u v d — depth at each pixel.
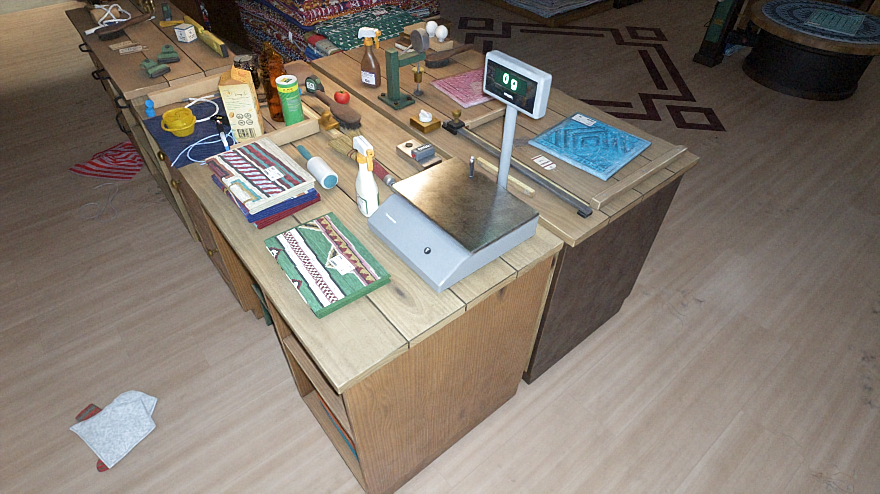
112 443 1.655
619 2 5.067
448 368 1.294
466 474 1.627
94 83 3.682
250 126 1.556
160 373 1.883
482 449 1.690
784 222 2.608
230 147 1.477
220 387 1.845
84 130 3.182
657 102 3.587
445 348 1.212
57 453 1.648
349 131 1.648
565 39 4.454
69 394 1.809
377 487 1.452
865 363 1.963
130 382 1.852
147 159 2.592
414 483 1.603
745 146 3.164
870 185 2.874
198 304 2.135
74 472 1.603
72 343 1.974
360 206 1.317
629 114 3.444
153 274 2.260
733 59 4.205
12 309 2.095
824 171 2.972
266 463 1.641
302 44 2.760
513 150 1.614
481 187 1.256
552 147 1.608
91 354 1.938
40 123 3.243
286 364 1.924
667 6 5.216
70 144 3.057
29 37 4.348
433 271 1.114
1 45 4.213
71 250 2.366
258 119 1.555
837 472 1.642
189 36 2.076
